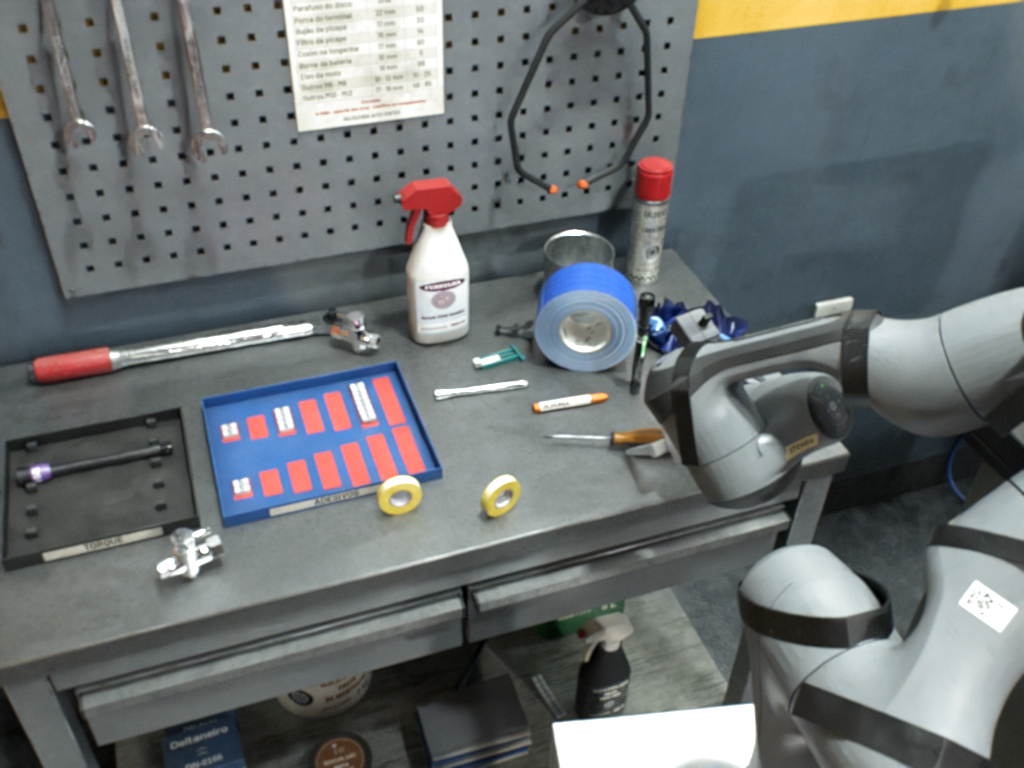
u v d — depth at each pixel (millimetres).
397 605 1295
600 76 1528
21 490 1300
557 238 1644
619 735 1143
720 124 1678
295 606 1202
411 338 1570
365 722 1818
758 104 1679
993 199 2014
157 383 1472
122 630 1142
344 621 1274
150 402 1440
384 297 1662
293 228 1510
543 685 1880
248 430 1397
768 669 829
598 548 1359
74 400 1439
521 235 1679
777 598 830
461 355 1541
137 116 1284
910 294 2106
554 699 1859
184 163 1393
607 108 1567
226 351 1533
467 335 1580
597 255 1664
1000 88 1839
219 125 1377
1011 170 1980
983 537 747
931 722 721
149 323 1545
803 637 795
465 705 1742
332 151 1456
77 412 1419
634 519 1321
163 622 1152
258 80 1357
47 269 1437
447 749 1680
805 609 811
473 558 1259
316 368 1508
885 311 2112
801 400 1054
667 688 1888
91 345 1534
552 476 1347
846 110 1749
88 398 1443
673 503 1329
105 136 1334
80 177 1356
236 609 1171
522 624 1405
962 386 893
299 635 1258
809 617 789
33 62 1265
